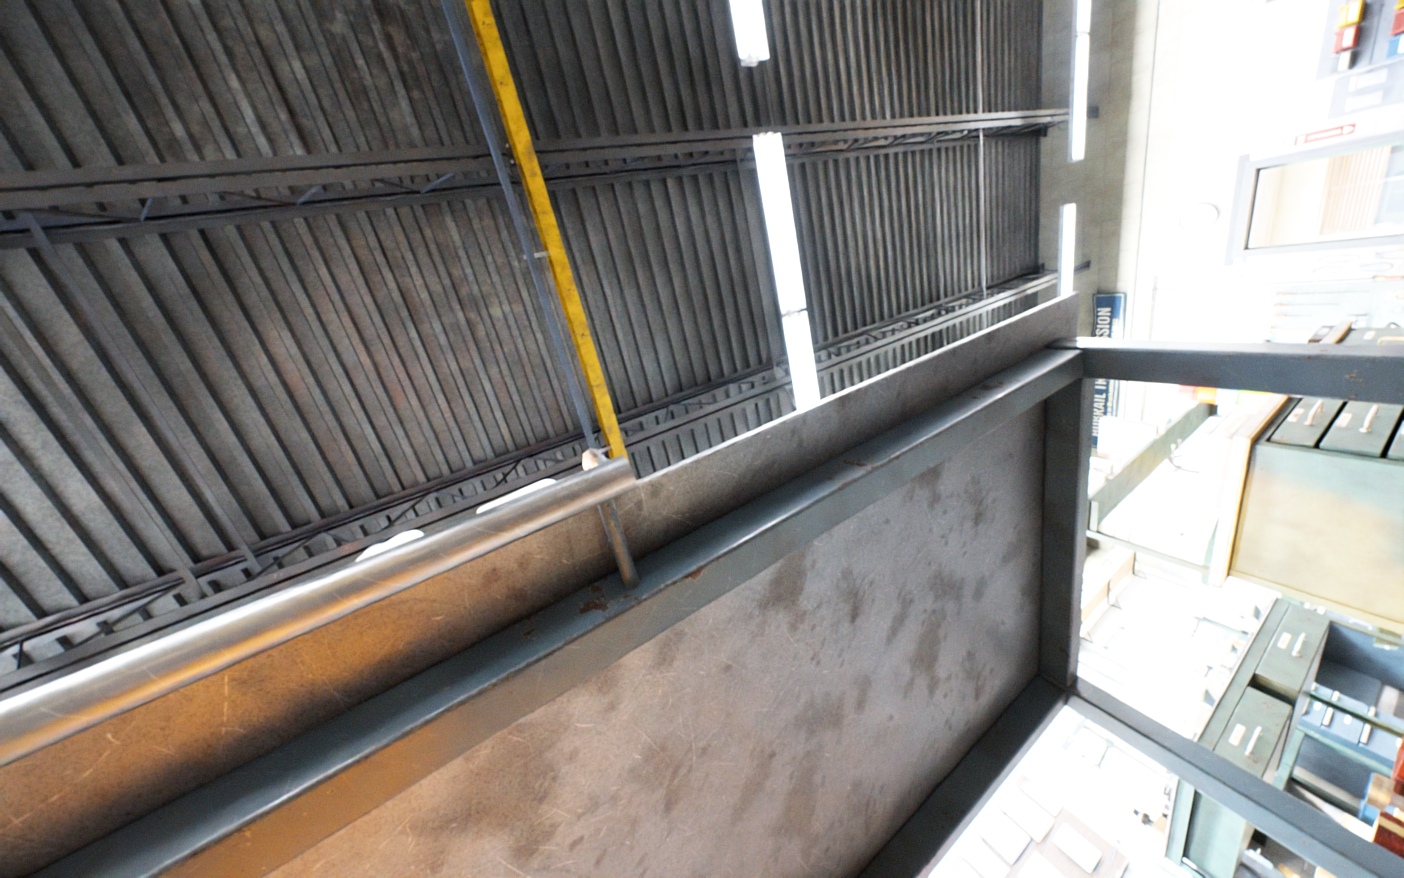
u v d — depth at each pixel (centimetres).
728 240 396.8
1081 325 649.1
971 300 603.8
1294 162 460.2
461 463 321.9
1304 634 255.6
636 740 41.1
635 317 365.5
